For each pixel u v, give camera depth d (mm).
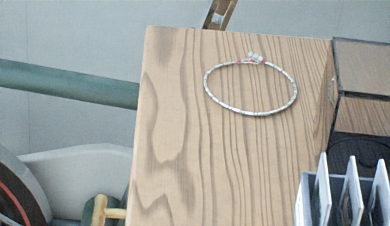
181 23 1376
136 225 506
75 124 1485
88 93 1076
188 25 1378
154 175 551
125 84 1086
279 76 682
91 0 1351
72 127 1489
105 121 1482
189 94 644
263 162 576
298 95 658
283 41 736
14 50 1401
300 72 691
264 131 609
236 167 567
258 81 671
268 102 645
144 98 632
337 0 1355
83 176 1249
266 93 656
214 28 1029
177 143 585
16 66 1067
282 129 614
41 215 1187
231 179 555
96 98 1080
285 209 534
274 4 1358
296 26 1380
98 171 1244
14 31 1381
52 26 1377
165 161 566
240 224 517
